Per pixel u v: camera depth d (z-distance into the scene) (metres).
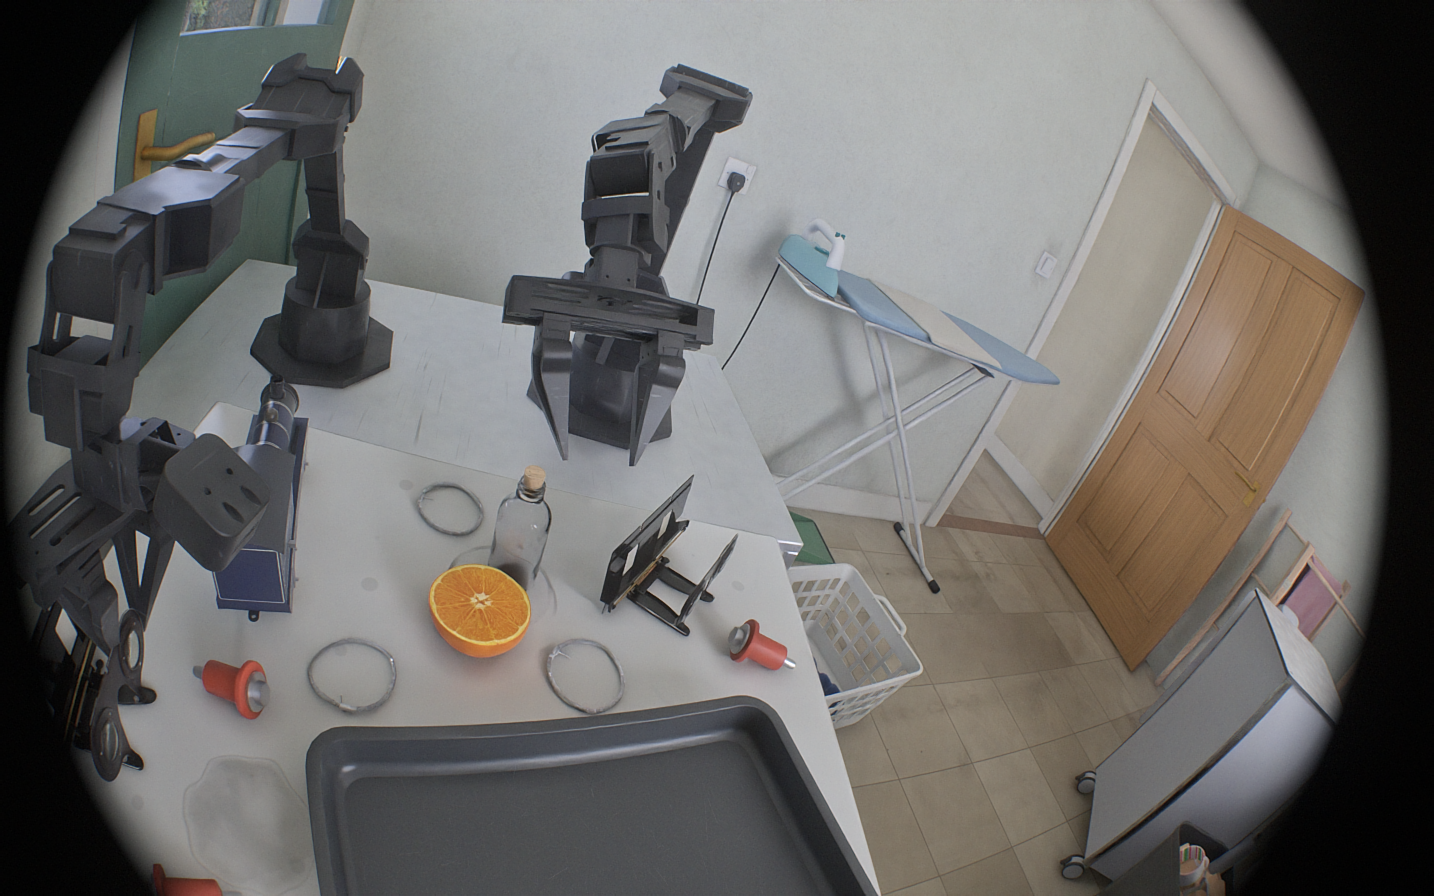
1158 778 1.150
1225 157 1.840
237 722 0.271
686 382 1.025
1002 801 1.461
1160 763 1.190
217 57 0.532
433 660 0.379
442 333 0.870
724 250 1.738
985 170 1.737
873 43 1.450
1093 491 2.711
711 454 0.871
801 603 1.919
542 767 0.344
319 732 0.298
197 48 0.468
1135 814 1.139
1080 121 1.675
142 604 0.247
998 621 2.215
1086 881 1.242
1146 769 1.242
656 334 0.439
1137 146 2.680
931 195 1.759
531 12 1.242
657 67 1.400
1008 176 1.762
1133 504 2.452
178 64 0.441
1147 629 2.205
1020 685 1.931
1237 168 1.884
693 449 0.865
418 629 0.393
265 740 0.274
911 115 1.595
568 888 0.284
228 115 0.643
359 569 0.410
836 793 0.404
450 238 1.532
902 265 1.883
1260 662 0.983
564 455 0.414
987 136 1.668
